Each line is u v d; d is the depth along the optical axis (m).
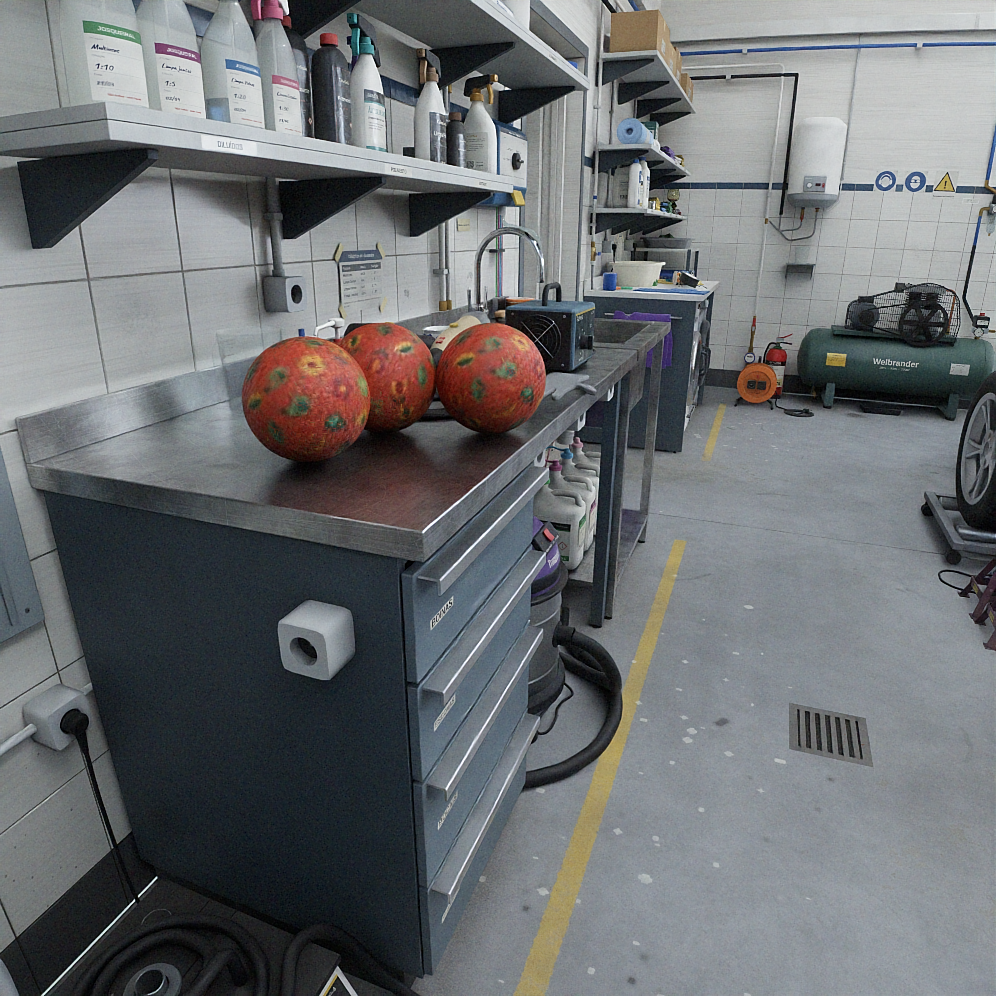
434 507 0.837
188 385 1.255
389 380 1.040
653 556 2.753
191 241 1.232
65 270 1.010
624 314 3.810
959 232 4.774
